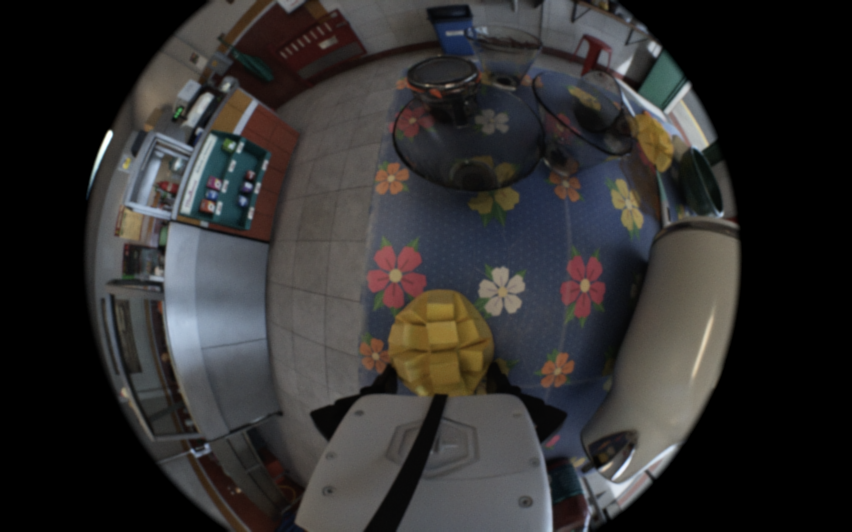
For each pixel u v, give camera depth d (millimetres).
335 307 1077
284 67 1146
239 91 635
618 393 62
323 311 1100
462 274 175
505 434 55
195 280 676
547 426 63
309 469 1054
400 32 962
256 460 627
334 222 1142
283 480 1047
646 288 77
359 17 714
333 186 1184
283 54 906
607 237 132
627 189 121
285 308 1209
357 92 1298
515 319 156
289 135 1311
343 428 66
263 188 1202
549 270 152
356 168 1147
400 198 201
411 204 196
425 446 52
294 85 1516
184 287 576
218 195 740
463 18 601
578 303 138
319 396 1062
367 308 198
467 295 172
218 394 639
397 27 892
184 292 572
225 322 888
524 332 152
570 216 148
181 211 535
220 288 879
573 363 130
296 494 870
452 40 877
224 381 739
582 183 145
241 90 646
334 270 1103
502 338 158
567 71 746
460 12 551
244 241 1088
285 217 1305
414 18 772
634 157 112
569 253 146
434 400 90
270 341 1251
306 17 544
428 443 54
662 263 59
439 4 574
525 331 152
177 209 496
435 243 185
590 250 138
